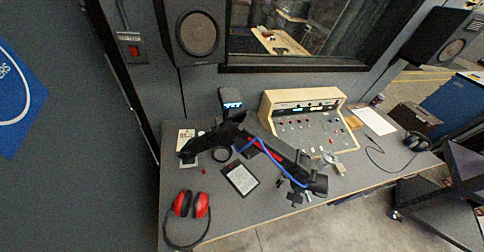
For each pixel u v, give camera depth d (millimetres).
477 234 1368
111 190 441
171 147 809
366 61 1111
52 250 234
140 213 625
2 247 177
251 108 1073
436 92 2101
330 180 833
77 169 323
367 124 1198
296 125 953
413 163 1013
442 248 1433
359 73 1131
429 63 914
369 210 1557
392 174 927
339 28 1014
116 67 643
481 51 5968
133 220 545
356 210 1535
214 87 864
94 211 349
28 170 224
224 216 644
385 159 996
